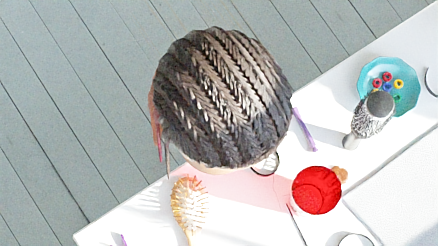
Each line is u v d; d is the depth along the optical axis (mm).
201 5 2510
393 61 1695
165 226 1638
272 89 1261
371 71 1698
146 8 2504
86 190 2394
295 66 2481
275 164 1668
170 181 1656
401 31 1729
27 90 2446
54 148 2415
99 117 2436
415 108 1698
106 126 2431
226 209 1648
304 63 2484
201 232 1638
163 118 1291
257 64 1258
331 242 1641
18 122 2427
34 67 2460
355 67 1711
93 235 1631
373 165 1673
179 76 1248
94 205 2386
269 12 2512
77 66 2464
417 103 1700
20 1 2499
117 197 2392
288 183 1661
